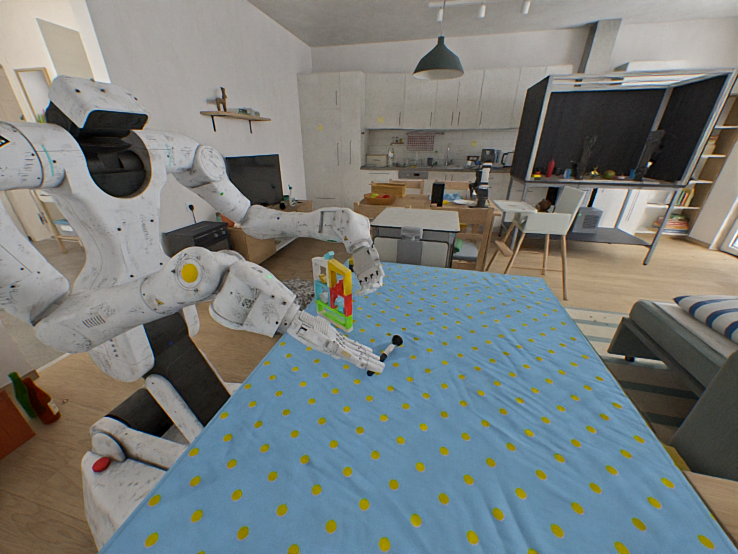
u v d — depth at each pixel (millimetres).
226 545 372
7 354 1528
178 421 784
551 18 3401
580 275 2977
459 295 987
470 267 2160
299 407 566
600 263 3279
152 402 959
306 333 424
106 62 1829
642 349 1733
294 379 633
